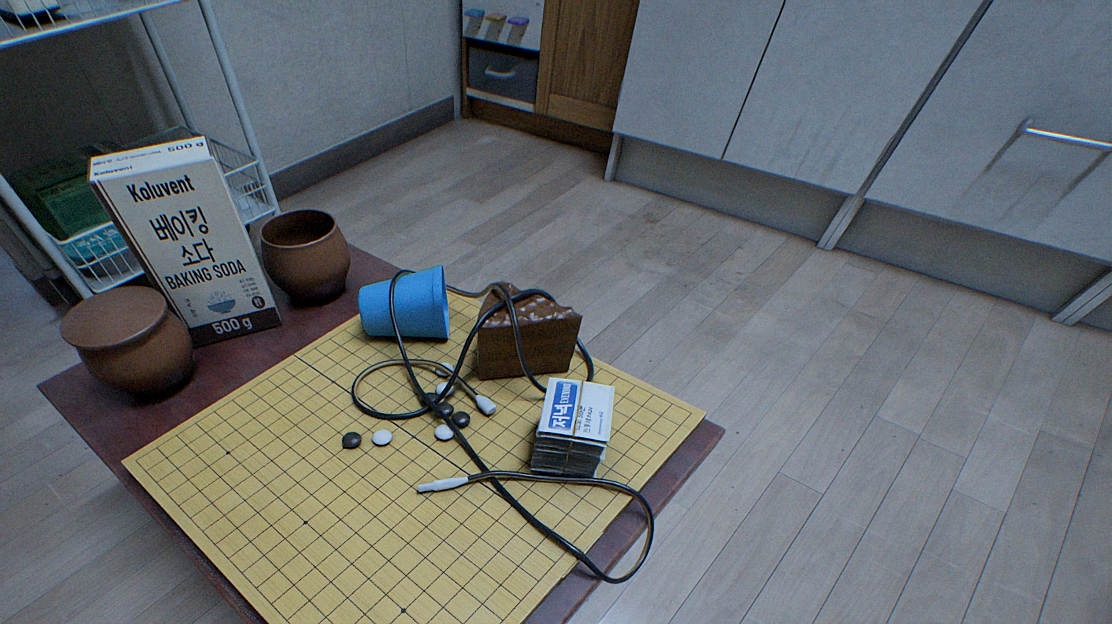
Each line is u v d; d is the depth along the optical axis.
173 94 0.943
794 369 0.834
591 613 0.609
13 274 1.128
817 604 0.602
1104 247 0.769
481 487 0.397
